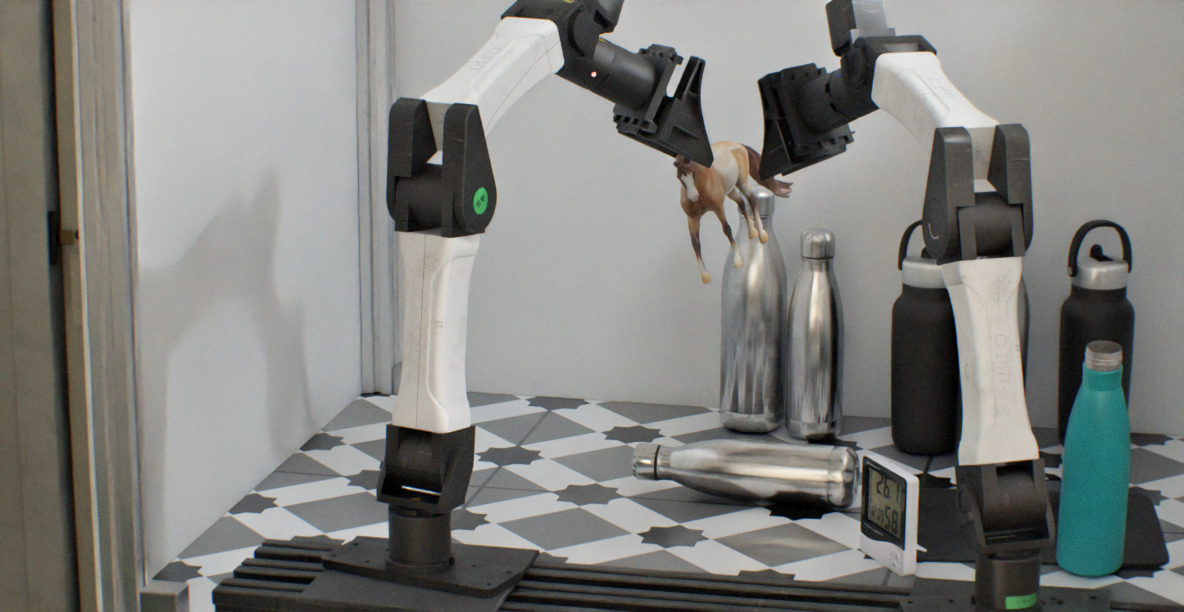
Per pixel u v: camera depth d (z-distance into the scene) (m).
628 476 3.196
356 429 3.378
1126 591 2.808
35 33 3.870
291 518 3.037
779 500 3.078
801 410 3.317
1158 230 3.306
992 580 2.570
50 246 3.949
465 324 2.702
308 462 3.243
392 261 3.513
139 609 2.700
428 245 2.659
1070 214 3.325
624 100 2.899
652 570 2.756
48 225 3.942
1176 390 3.346
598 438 3.346
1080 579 2.845
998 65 3.303
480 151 2.647
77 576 4.110
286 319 3.226
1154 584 2.828
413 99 2.664
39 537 4.056
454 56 3.448
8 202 3.941
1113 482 2.811
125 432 2.657
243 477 3.105
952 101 2.646
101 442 2.665
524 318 3.508
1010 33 3.290
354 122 3.444
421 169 2.667
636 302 3.471
